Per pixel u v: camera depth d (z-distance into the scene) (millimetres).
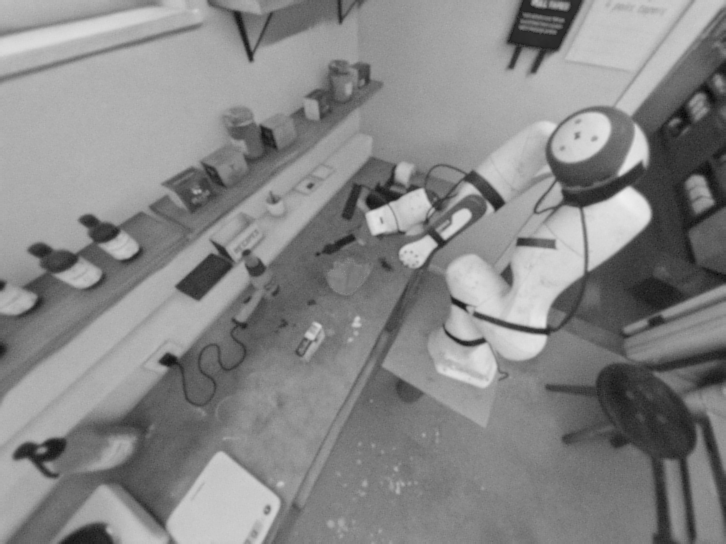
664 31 737
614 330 1846
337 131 1280
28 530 590
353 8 1031
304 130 892
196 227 621
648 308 1955
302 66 920
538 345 477
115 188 584
